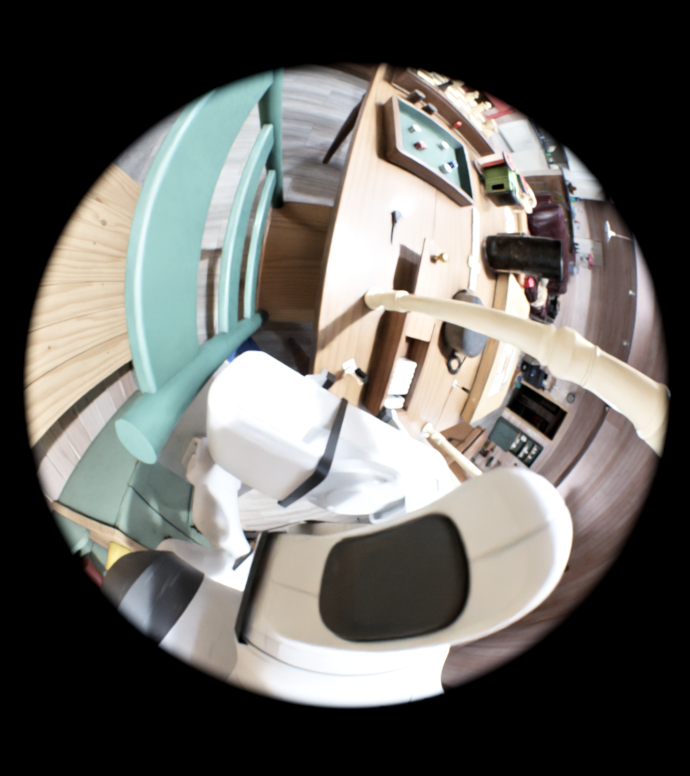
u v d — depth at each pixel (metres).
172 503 0.371
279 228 0.324
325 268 0.187
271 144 0.066
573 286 1.324
